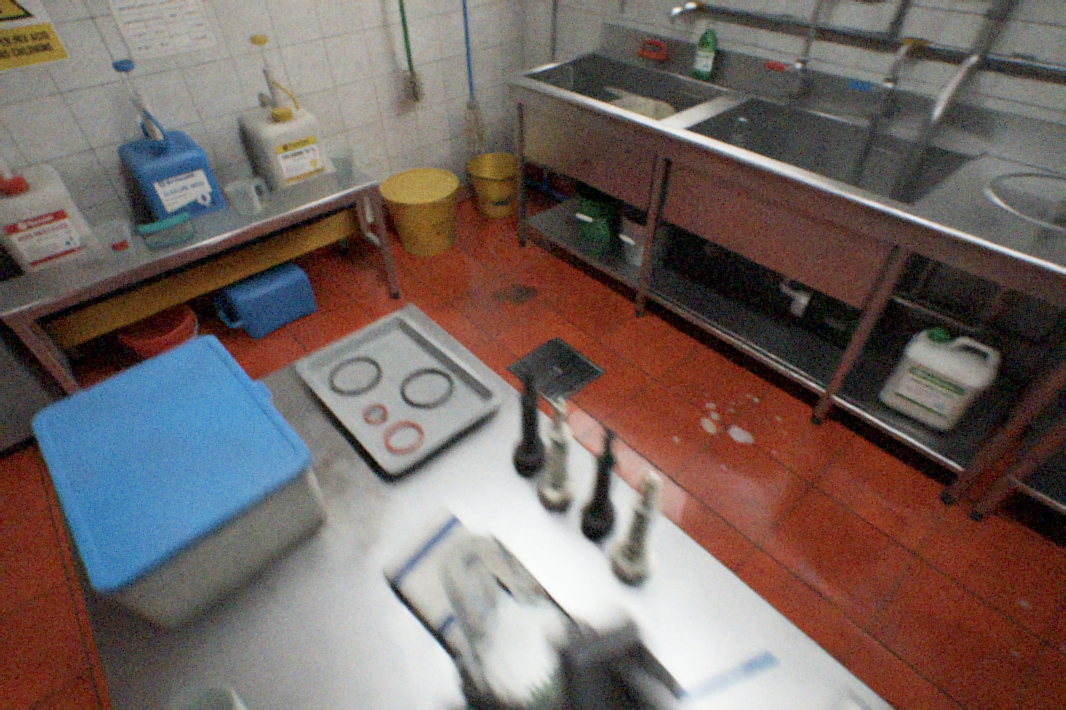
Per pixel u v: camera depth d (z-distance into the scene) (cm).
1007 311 190.6
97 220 218.3
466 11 264.5
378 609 73.1
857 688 65.0
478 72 298.6
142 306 210.8
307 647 69.9
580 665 24.2
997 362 167.7
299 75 240.3
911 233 148.0
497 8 286.8
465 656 36.6
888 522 173.6
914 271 207.5
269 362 234.9
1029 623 150.7
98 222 218.9
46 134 195.4
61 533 177.8
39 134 194.2
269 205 212.2
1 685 145.5
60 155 200.8
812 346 210.7
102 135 205.9
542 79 249.0
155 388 82.3
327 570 77.2
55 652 151.2
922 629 150.2
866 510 176.9
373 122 273.5
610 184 228.0
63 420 78.1
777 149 211.5
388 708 64.7
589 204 255.0
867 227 155.9
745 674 66.0
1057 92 156.9
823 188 158.2
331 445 93.4
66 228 185.6
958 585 158.7
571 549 78.7
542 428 95.0
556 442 73.4
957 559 164.4
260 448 73.5
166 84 210.9
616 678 24.6
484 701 32.6
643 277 236.3
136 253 188.9
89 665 148.6
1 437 190.7
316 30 235.7
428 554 75.3
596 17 262.9
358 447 92.9
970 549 166.5
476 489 86.4
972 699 137.8
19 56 181.0
